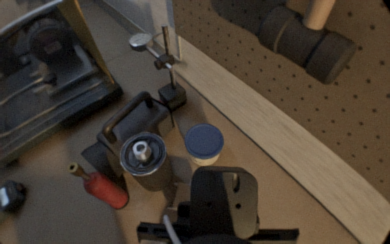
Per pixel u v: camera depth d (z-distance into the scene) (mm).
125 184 415
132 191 406
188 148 397
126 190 408
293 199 383
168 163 354
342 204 335
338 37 156
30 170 438
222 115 509
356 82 191
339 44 153
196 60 493
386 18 132
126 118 414
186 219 204
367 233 307
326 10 149
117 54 678
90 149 366
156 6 503
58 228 364
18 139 434
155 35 471
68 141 482
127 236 357
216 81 471
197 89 579
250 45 290
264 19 191
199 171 134
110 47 705
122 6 704
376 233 285
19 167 442
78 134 493
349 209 325
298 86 260
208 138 411
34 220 371
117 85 520
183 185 381
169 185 411
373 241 297
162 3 471
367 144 215
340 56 151
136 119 411
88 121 515
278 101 307
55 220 373
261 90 325
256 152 446
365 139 214
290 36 178
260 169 423
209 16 327
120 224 369
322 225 350
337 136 248
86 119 519
